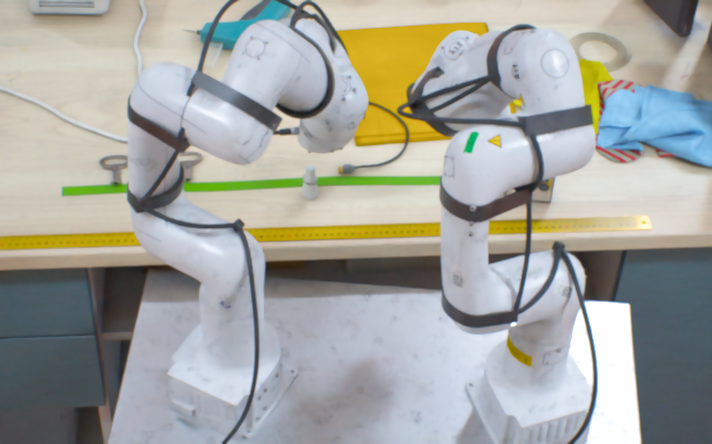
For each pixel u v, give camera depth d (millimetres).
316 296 2029
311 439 1855
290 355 1952
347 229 2042
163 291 2024
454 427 1878
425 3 2427
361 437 1861
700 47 2373
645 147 2193
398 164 2144
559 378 1822
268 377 1834
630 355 1976
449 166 1580
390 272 2317
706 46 2375
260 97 1572
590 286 2313
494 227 2057
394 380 1929
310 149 1907
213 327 1778
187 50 2313
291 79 1600
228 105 1572
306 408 1890
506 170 1564
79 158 2125
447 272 1657
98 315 2168
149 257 2007
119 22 2357
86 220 2036
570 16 2418
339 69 1794
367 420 1880
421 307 2023
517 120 1581
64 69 2267
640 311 2212
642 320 2228
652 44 2373
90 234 2015
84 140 2153
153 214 1691
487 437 1869
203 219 1729
